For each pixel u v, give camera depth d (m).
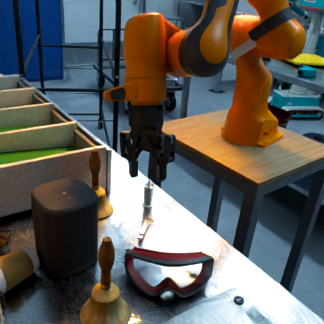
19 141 0.946
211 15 0.709
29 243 0.768
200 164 1.169
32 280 0.680
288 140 1.288
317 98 4.013
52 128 0.982
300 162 1.139
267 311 0.658
